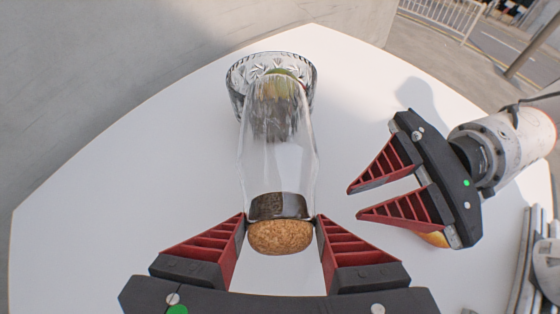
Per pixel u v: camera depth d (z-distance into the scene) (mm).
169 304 57
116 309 257
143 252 325
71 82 419
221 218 365
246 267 313
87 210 375
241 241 131
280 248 122
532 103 142
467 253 278
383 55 697
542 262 183
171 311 54
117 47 474
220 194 393
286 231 121
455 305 230
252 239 128
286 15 897
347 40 771
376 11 1515
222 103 548
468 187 118
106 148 487
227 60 694
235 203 381
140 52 546
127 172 434
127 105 629
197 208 378
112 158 463
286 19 918
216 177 416
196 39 673
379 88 565
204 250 99
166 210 376
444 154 137
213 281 78
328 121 489
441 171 130
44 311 229
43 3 248
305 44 743
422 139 149
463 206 112
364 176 160
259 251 130
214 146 462
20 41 253
